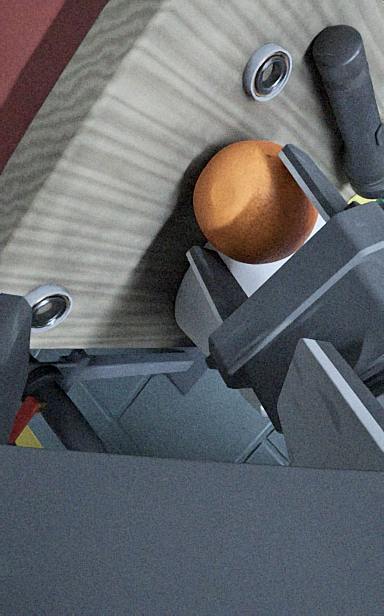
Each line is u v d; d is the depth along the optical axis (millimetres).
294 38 278
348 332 220
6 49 279
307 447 103
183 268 369
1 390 77
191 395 856
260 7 244
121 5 218
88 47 225
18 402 96
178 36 224
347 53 278
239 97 282
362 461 81
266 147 278
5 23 281
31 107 269
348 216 224
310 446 102
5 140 277
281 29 266
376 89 380
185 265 368
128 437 911
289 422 114
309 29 281
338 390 93
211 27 233
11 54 278
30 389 531
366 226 222
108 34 220
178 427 866
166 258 345
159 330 409
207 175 277
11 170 243
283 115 323
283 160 261
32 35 271
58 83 232
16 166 242
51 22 266
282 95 307
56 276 280
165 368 786
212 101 269
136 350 903
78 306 313
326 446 95
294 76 302
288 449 113
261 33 258
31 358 558
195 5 218
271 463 797
